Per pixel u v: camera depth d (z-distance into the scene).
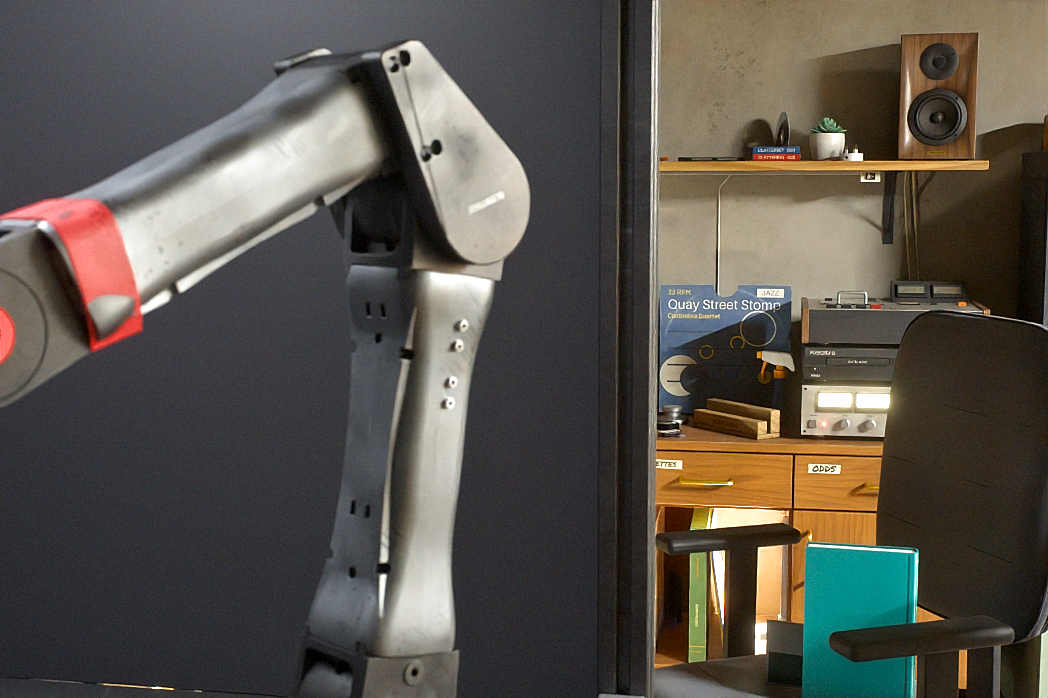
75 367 1.237
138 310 0.617
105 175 1.212
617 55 1.081
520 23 1.132
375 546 0.731
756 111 3.617
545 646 1.185
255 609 1.230
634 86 1.082
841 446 3.221
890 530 2.374
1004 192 3.543
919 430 2.322
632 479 1.115
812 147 3.489
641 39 1.076
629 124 1.094
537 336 1.157
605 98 1.086
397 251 0.740
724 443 3.262
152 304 0.625
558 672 1.186
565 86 1.131
